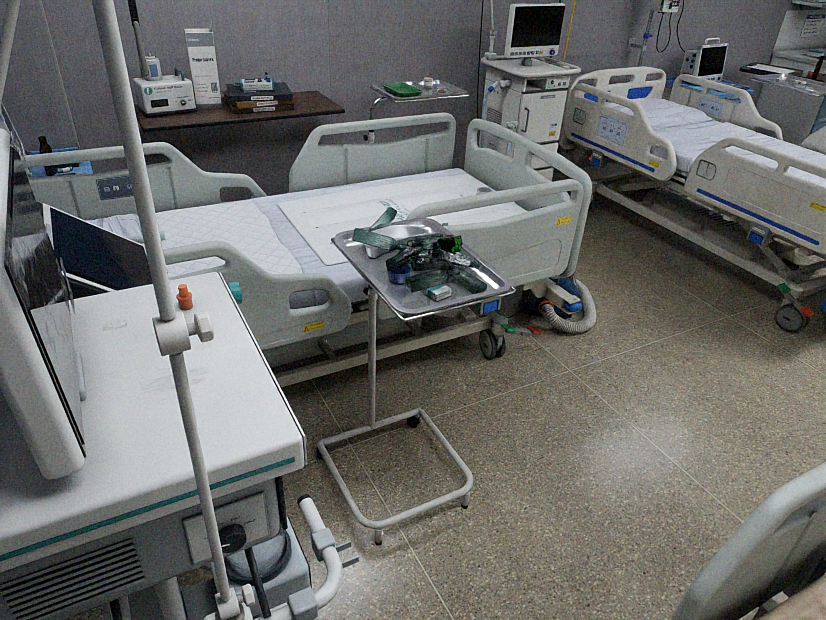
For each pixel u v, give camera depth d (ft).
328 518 6.952
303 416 8.320
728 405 8.919
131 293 3.399
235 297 3.571
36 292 2.135
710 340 10.302
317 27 11.239
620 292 11.501
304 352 8.615
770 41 17.240
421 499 7.237
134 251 4.563
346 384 8.919
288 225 8.171
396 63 12.313
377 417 8.370
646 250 13.031
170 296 1.488
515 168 9.286
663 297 11.420
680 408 8.815
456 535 6.841
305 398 8.626
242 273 6.084
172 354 1.586
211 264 7.170
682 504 7.354
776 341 10.368
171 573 2.668
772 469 7.900
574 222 8.005
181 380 1.634
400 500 7.211
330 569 3.005
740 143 10.089
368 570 6.429
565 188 7.615
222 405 2.679
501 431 8.254
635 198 15.466
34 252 2.355
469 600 6.200
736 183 10.321
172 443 2.479
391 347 8.496
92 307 3.267
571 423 8.448
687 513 7.245
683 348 10.071
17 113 8.933
